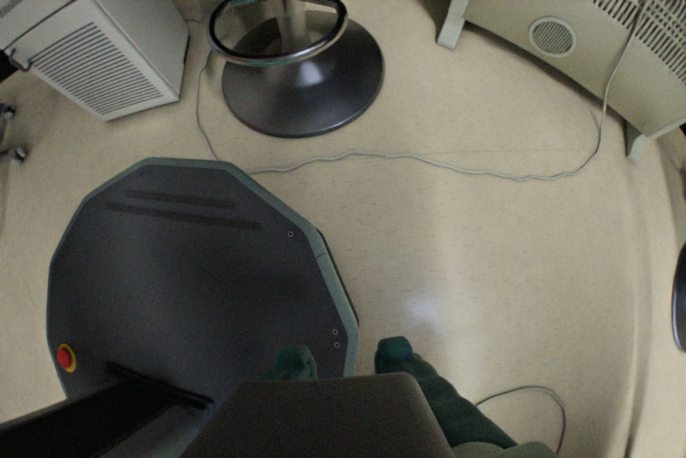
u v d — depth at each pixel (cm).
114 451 17.0
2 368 56.8
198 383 32.0
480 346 55.7
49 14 27.9
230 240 34.8
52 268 35.1
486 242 59.2
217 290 33.8
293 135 63.3
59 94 72.3
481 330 56.2
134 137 66.8
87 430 17.9
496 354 55.1
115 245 35.3
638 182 59.6
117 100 58.3
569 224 58.9
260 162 63.9
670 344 50.5
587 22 40.8
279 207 35.3
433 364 55.6
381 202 61.5
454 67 66.4
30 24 27.4
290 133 63.2
